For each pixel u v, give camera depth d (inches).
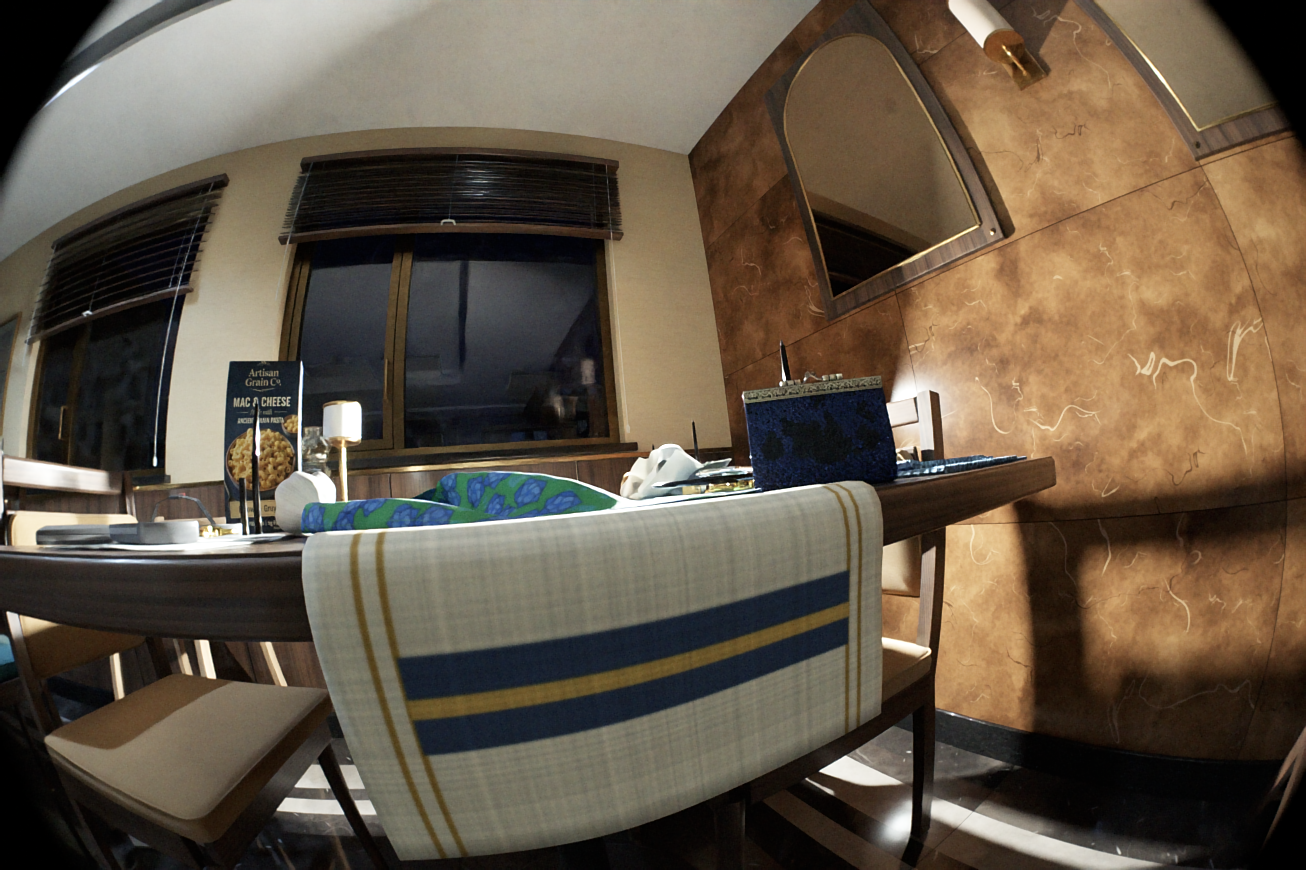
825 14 37.74
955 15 20.68
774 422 12.69
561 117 62.23
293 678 42.03
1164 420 17.67
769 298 60.47
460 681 4.95
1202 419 14.46
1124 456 21.18
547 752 5.27
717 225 70.38
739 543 6.67
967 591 35.31
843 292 46.45
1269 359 7.91
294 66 31.74
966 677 34.35
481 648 5.11
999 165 26.44
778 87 49.20
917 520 9.06
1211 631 12.34
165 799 5.99
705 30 45.22
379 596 4.60
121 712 9.17
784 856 25.31
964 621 35.35
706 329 73.08
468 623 5.05
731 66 52.95
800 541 7.13
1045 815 18.50
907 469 13.06
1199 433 14.80
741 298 66.61
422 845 4.29
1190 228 11.99
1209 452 14.02
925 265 36.15
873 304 44.01
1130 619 19.71
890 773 33.06
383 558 4.76
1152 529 18.75
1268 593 7.73
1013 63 20.03
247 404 15.10
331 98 41.70
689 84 57.15
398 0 29.23
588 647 5.69
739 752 6.47
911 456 25.70
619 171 70.08
